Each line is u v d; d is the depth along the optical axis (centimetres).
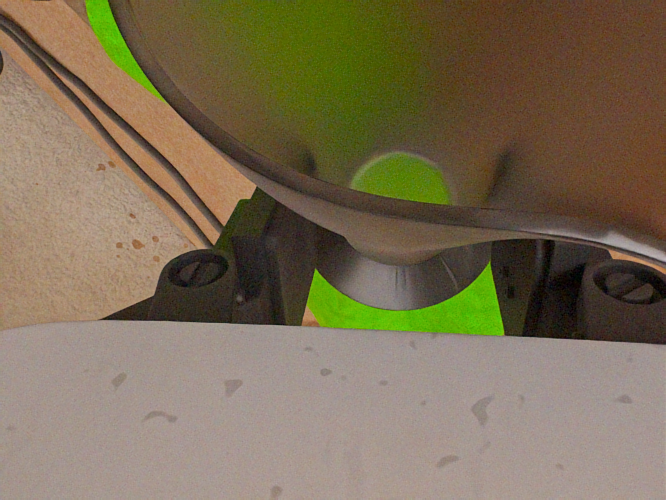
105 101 41.5
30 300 47.4
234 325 5.3
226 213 40.9
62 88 44.3
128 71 23.2
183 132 36.2
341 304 29.5
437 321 30.5
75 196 50.9
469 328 26.8
